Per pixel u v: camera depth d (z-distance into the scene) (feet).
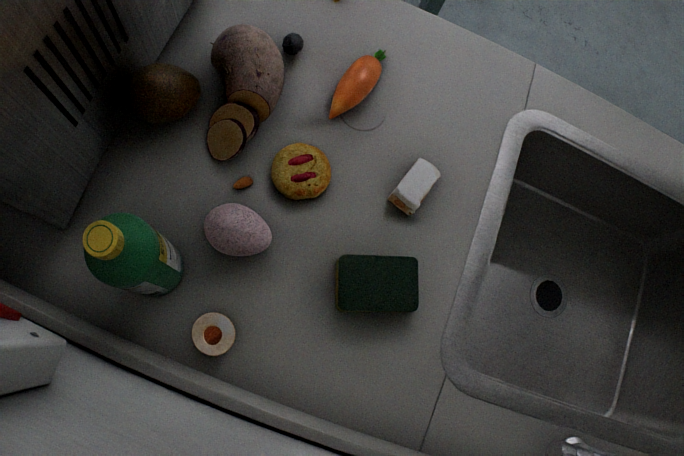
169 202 1.798
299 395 1.726
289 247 1.837
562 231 2.685
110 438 0.799
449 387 1.820
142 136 1.834
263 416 1.446
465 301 1.896
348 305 1.721
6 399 0.736
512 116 2.123
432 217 1.955
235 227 1.627
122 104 1.735
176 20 1.871
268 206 1.857
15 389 0.755
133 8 1.501
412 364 1.816
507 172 2.049
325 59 2.031
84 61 1.359
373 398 1.766
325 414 1.726
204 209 1.815
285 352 1.752
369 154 1.969
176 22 1.880
